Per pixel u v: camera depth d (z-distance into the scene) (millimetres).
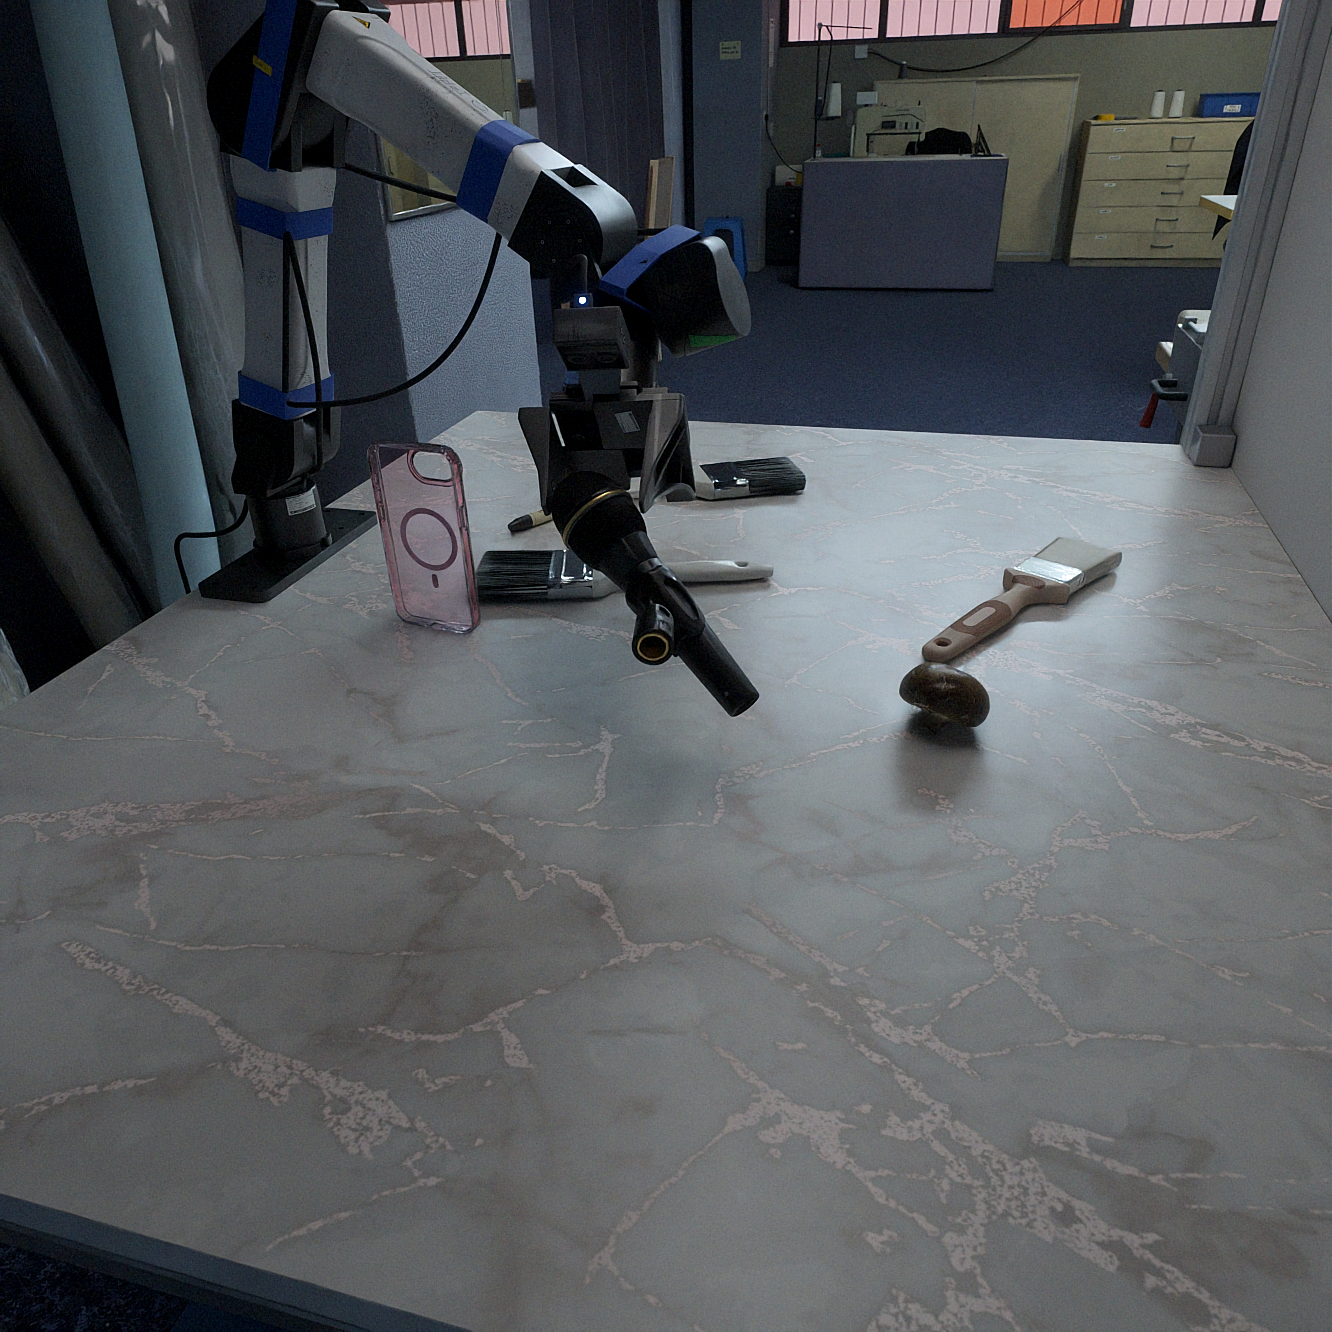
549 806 607
